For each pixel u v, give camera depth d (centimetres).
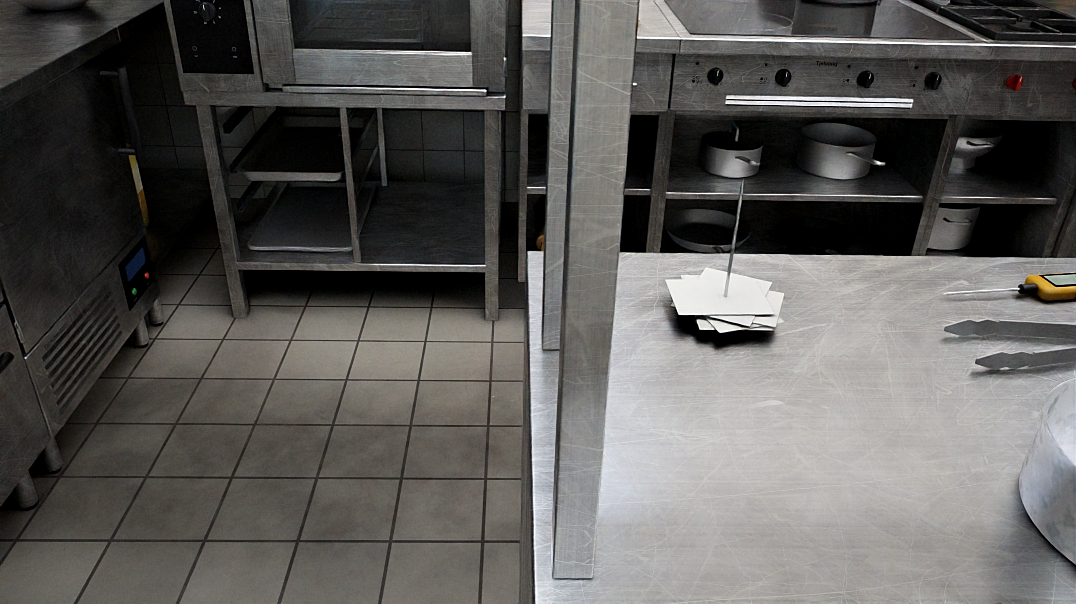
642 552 63.4
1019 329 91.1
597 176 45.5
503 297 276.8
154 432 213.1
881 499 69.0
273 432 214.2
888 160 269.0
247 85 222.1
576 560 60.0
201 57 218.2
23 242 176.1
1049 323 90.4
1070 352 86.5
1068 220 246.1
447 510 191.8
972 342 90.3
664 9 242.9
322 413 221.4
